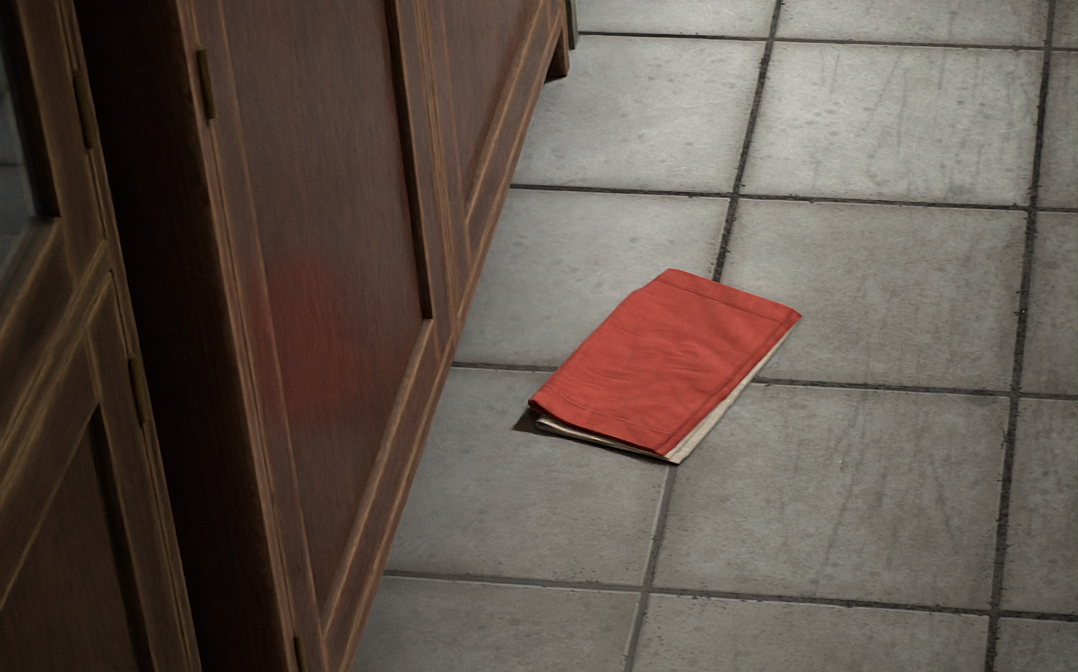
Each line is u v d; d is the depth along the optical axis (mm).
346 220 2331
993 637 2455
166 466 2103
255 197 2086
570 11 3166
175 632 2070
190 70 1901
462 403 2739
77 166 1830
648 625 2493
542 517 2609
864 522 2576
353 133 2339
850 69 3130
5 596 1749
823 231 2910
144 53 1895
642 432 2674
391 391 2503
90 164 1856
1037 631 2458
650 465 2653
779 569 2536
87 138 1839
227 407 2061
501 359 2786
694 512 2601
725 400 2711
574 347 2793
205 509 2122
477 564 2566
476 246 2761
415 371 2549
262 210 2105
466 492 2641
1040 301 2801
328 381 2303
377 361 2451
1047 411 2676
